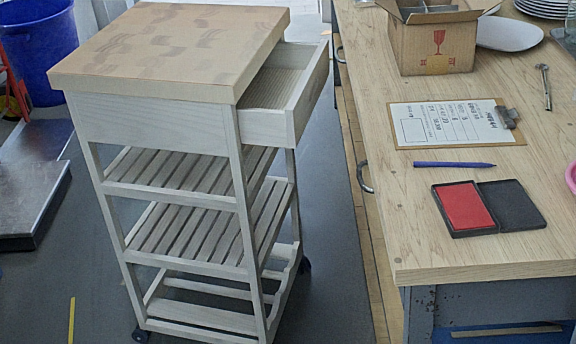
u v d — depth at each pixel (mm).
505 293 882
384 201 919
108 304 1803
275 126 1160
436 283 812
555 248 809
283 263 1899
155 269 1915
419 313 890
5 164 2311
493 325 1130
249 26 1329
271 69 1462
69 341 1694
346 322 1684
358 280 1816
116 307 1790
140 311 1599
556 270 803
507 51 1312
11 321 1772
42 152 2551
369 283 1640
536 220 855
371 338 1633
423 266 798
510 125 1053
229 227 1536
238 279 1409
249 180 1346
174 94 1137
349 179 2061
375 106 1167
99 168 1349
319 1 3687
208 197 1293
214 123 1166
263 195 1640
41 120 2791
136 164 1421
